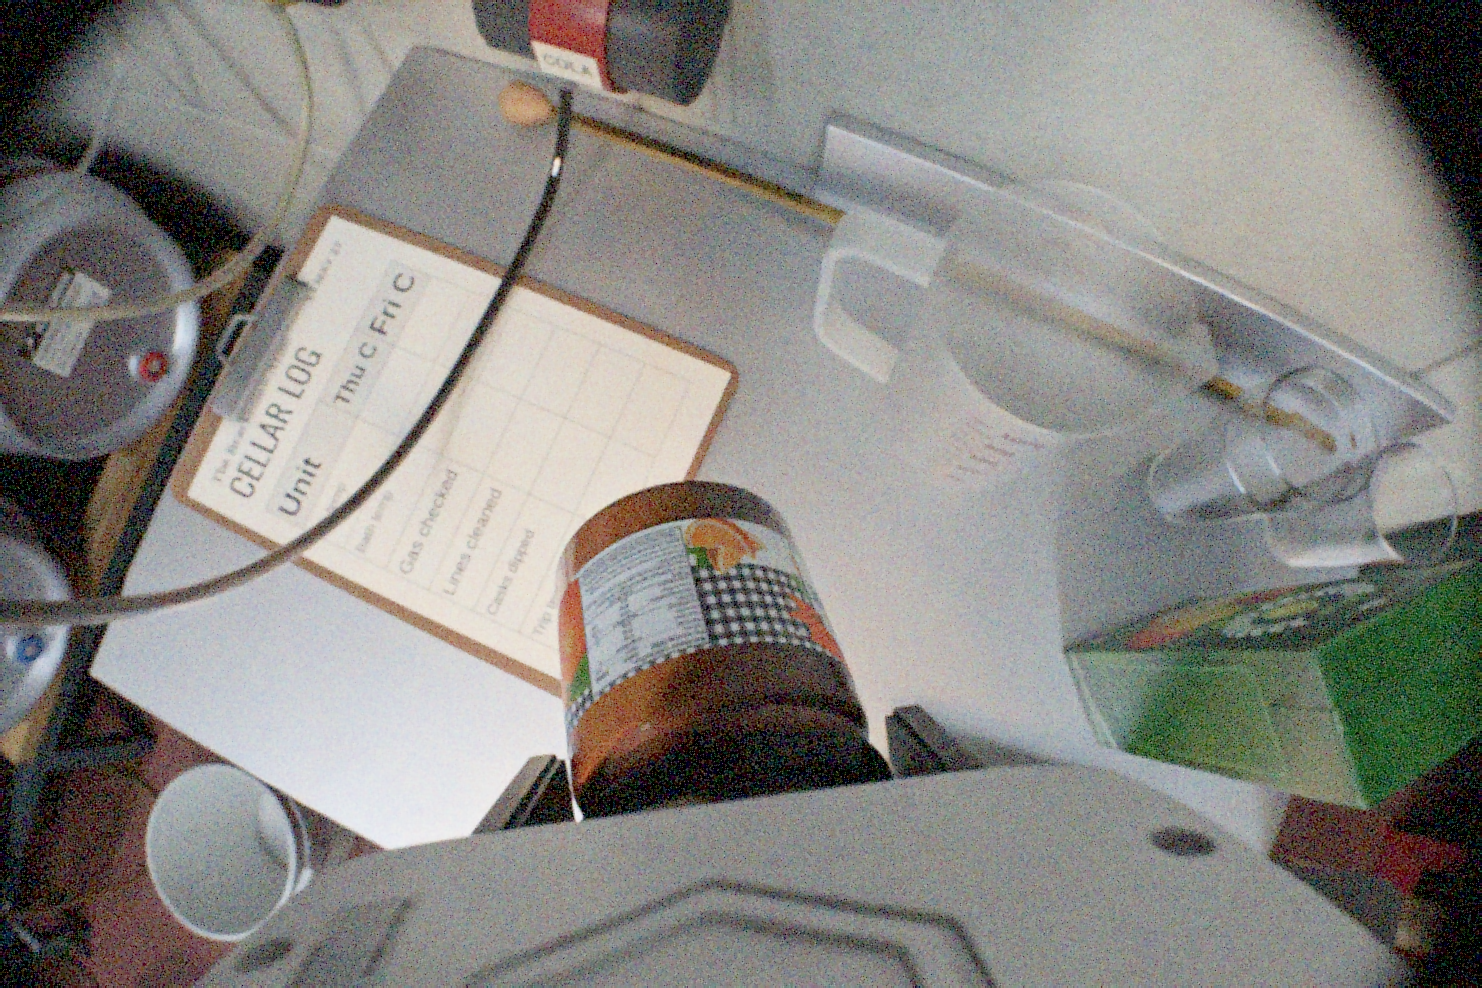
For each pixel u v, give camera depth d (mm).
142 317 935
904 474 429
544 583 425
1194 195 339
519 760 416
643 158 462
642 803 119
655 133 464
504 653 420
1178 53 271
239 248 1311
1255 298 374
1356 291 338
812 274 447
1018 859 59
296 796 418
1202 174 325
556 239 456
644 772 122
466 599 425
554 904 62
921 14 313
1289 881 50
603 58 318
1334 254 325
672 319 447
